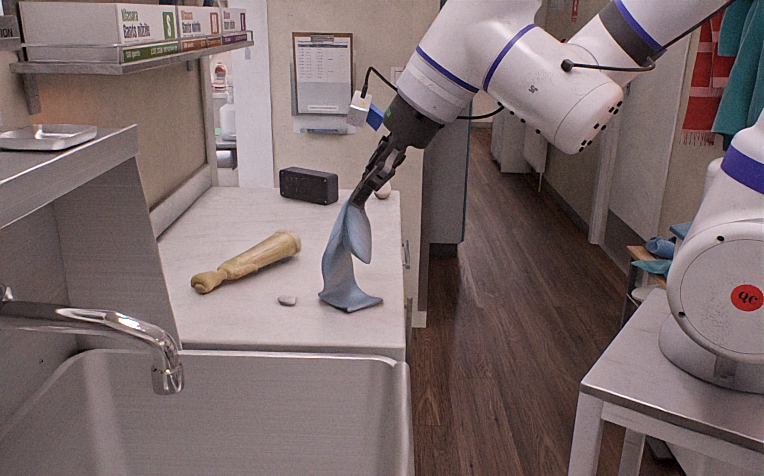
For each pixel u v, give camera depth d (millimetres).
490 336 2819
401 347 892
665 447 2011
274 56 2512
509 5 763
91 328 533
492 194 5068
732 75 2145
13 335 720
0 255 693
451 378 2488
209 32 1195
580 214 4262
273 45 2498
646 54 821
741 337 670
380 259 1200
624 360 919
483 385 2444
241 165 2642
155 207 1290
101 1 1060
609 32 827
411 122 842
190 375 865
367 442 879
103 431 876
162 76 1350
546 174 5207
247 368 861
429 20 2455
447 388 2421
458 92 815
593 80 739
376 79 2533
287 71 2530
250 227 1367
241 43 1415
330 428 878
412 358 2629
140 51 869
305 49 2451
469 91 821
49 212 791
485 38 770
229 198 1578
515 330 2877
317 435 881
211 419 879
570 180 4515
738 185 661
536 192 5144
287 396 869
